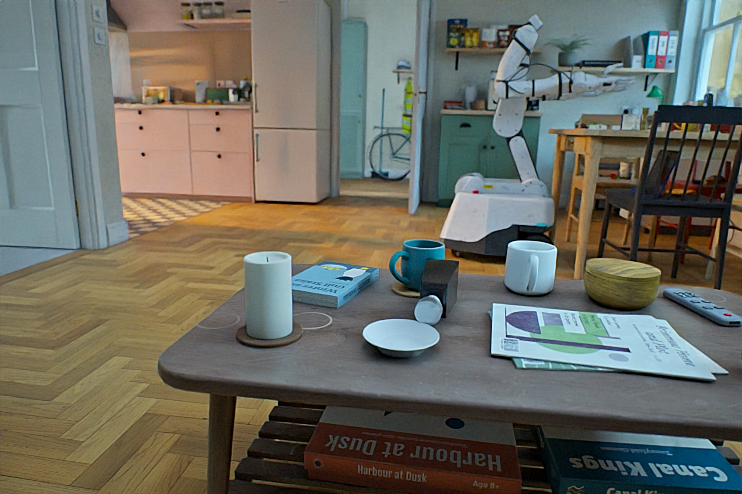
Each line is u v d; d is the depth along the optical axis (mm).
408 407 590
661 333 770
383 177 6984
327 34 4700
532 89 2521
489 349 721
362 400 597
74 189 2841
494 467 764
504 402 580
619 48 4559
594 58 4608
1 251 2805
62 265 2562
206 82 5151
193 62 5131
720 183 2928
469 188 2844
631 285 863
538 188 2788
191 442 1162
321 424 867
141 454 1113
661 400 589
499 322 802
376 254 2939
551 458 783
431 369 657
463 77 4808
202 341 724
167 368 642
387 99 7204
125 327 1806
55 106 2680
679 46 4394
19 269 2468
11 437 1154
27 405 1288
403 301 913
